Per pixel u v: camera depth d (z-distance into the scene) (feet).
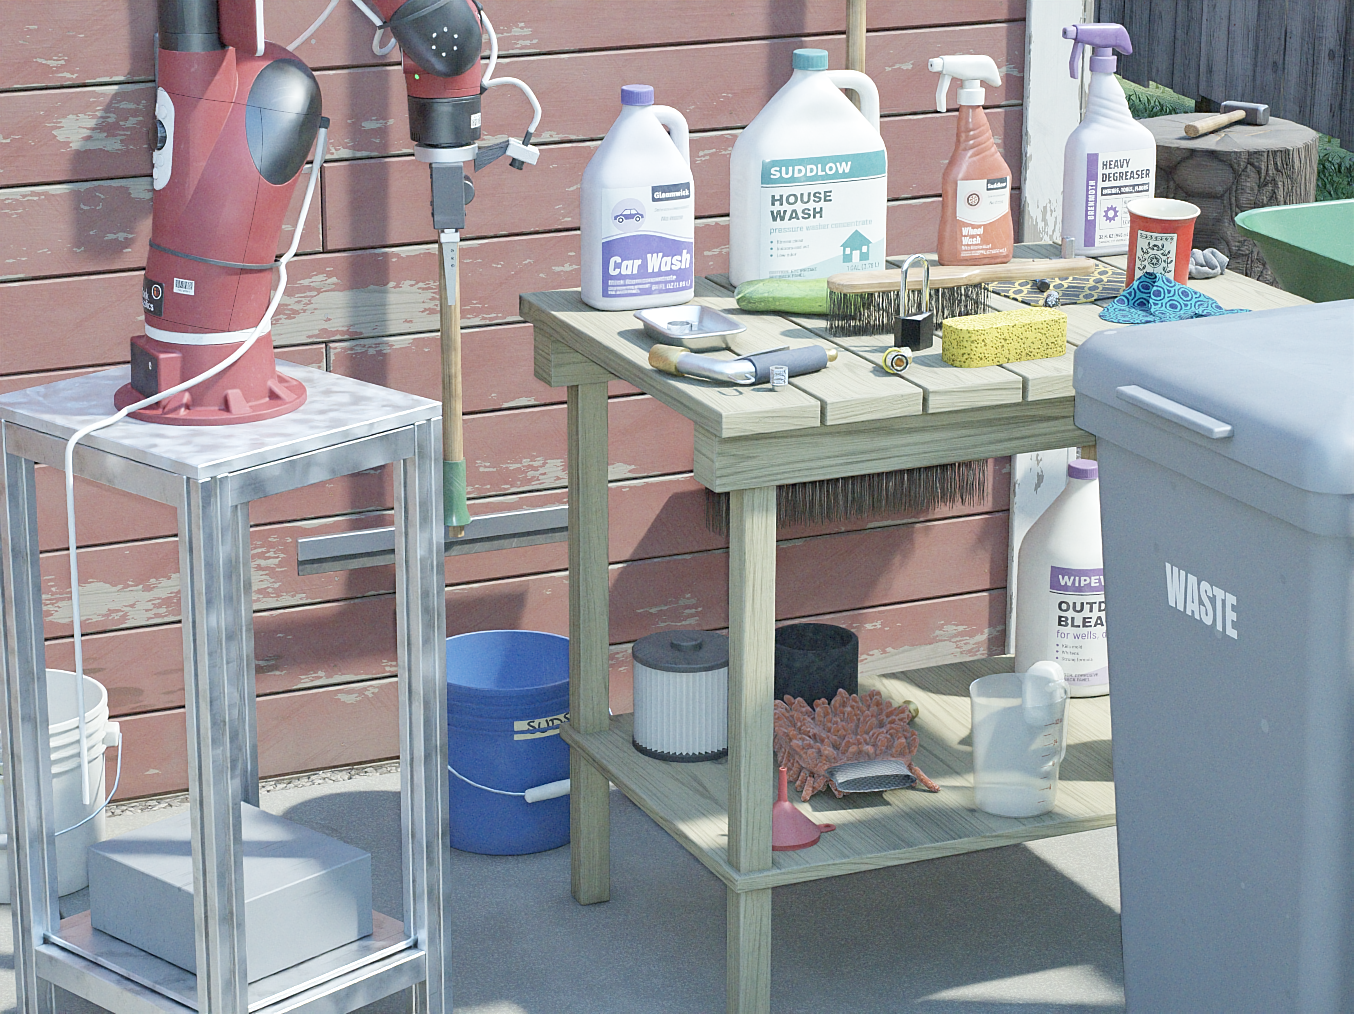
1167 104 32.290
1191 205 13.388
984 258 13.899
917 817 13.013
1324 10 29.437
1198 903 11.880
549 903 14.119
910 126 15.934
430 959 12.603
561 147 15.230
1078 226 14.062
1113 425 11.652
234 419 11.753
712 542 16.108
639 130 13.069
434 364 15.264
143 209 14.510
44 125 14.234
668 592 16.084
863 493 16.287
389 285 15.070
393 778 15.470
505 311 15.337
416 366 15.231
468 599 15.658
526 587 15.765
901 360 12.268
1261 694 11.239
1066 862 14.547
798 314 13.161
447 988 12.705
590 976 13.433
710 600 16.190
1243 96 30.764
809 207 13.363
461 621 15.674
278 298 11.892
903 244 16.093
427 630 12.234
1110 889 14.271
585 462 13.533
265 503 15.111
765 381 12.152
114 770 15.164
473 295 15.251
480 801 14.529
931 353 12.578
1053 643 14.231
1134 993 12.425
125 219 14.489
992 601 16.859
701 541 16.082
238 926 11.838
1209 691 11.532
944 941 13.760
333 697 15.510
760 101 15.576
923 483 16.270
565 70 15.136
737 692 12.320
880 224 13.539
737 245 13.481
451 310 14.996
